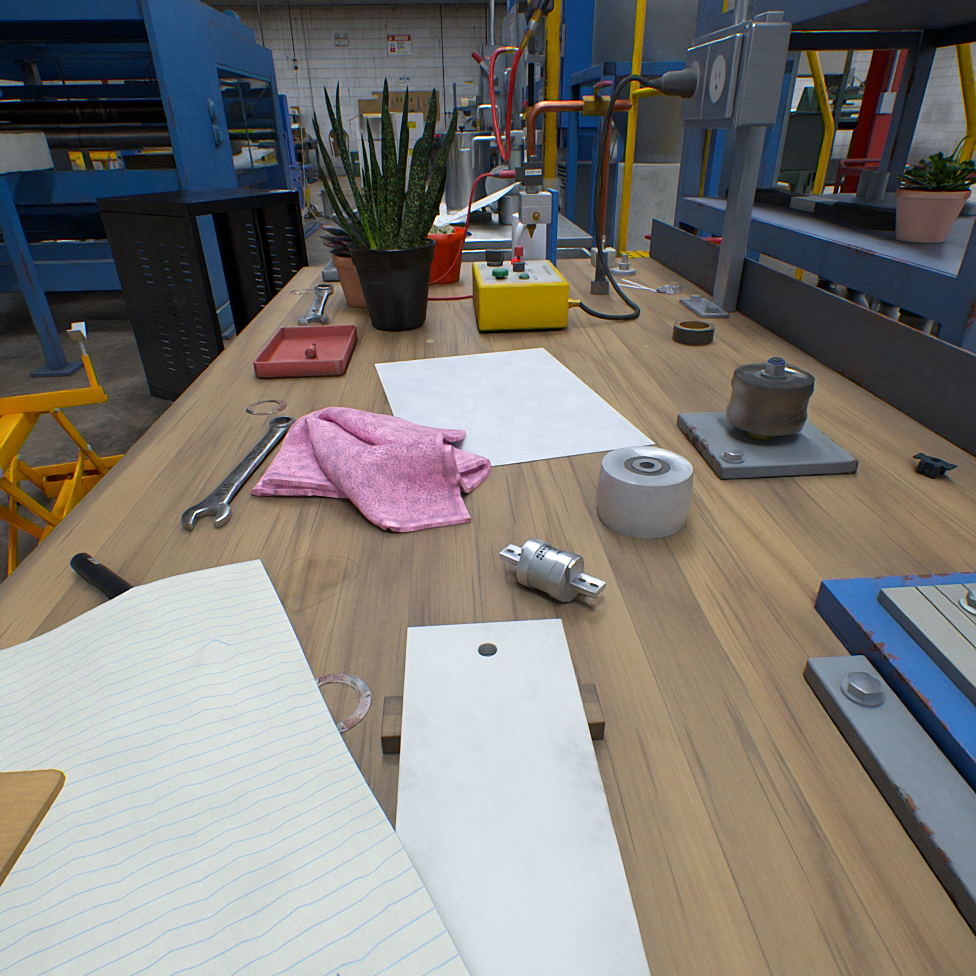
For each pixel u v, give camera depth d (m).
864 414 0.624
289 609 0.384
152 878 0.237
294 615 0.379
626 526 0.443
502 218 2.141
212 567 0.422
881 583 0.364
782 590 0.392
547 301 0.864
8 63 6.241
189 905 0.226
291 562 0.425
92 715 0.307
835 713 0.303
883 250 0.827
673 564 0.417
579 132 5.436
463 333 0.888
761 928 0.228
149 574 0.416
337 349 0.823
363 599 0.391
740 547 0.432
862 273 0.839
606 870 0.227
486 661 0.316
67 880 0.239
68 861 0.246
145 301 2.654
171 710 0.309
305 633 0.365
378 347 0.838
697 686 0.326
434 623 0.371
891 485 0.502
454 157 3.049
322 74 16.480
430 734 0.279
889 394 0.642
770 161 2.326
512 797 0.252
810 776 0.281
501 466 0.540
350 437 0.520
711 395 0.673
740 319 0.929
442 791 0.255
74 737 0.297
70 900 0.232
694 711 0.313
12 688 0.330
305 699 0.321
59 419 1.872
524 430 0.601
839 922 0.230
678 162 2.464
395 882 0.224
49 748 0.293
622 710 0.314
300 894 0.225
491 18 3.521
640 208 2.552
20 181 3.624
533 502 0.488
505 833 0.239
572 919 0.213
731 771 0.283
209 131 4.033
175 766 0.283
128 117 4.021
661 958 0.220
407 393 0.689
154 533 0.458
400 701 0.305
